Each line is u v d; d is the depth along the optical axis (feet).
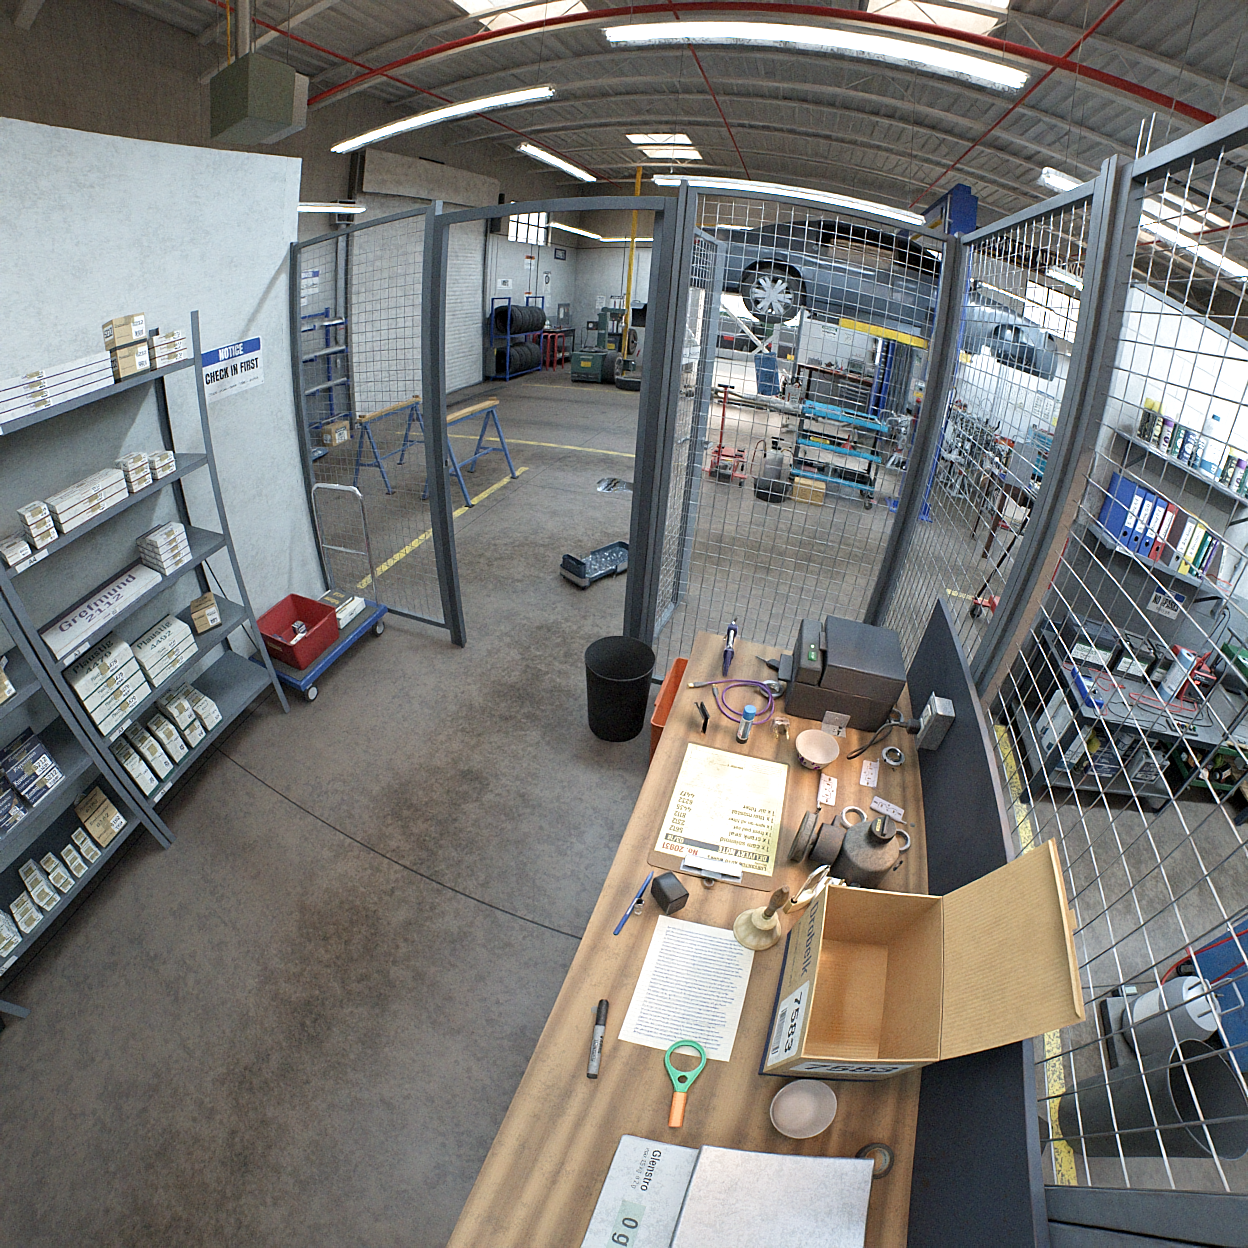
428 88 12.888
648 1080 1.723
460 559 11.512
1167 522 4.816
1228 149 0.633
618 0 7.814
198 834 4.847
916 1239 0.861
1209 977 2.775
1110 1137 1.831
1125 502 5.107
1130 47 4.214
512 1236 0.971
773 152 19.014
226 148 8.461
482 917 5.011
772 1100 1.610
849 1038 1.858
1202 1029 2.067
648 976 2.226
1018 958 1.353
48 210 2.005
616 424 22.326
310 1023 3.378
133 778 4.140
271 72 5.064
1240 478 3.938
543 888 5.444
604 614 10.135
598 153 25.815
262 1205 1.678
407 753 6.868
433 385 6.499
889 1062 1.331
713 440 21.301
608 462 17.718
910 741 3.734
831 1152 1.325
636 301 37.557
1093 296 1.636
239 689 6.292
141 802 4.096
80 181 2.146
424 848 5.649
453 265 23.891
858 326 15.659
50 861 2.813
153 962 3.150
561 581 11.016
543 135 21.041
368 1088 2.975
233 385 5.789
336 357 18.803
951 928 1.785
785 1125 1.461
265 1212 1.641
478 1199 1.091
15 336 2.230
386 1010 3.794
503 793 6.536
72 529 2.973
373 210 16.547
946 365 4.574
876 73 9.658
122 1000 2.621
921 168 17.819
